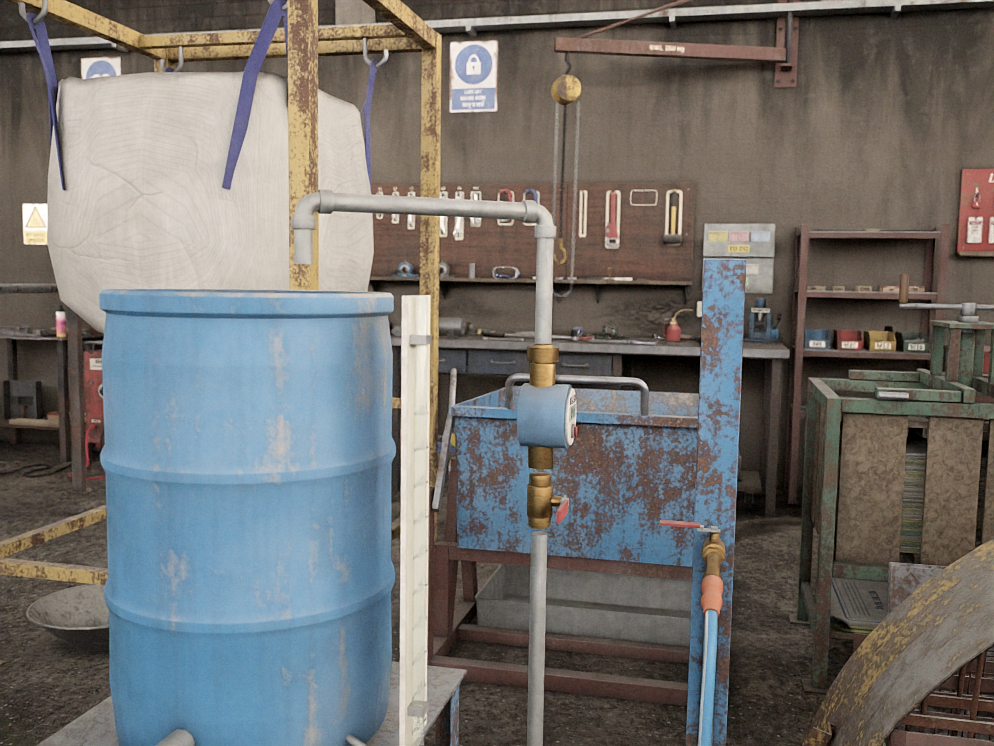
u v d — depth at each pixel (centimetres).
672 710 267.0
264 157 272.0
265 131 272.3
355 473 122.1
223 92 270.9
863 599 307.3
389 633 135.1
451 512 313.8
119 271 278.5
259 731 118.1
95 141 277.8
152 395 114.6
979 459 268.0
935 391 266.4
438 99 354.6
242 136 269.6
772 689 282.0
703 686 155.4
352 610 123.4
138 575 118.5
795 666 299.3
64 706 263.4
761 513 500.3
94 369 599.3
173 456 114.5
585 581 355.8
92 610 322.8
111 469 119.8
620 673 291.8
